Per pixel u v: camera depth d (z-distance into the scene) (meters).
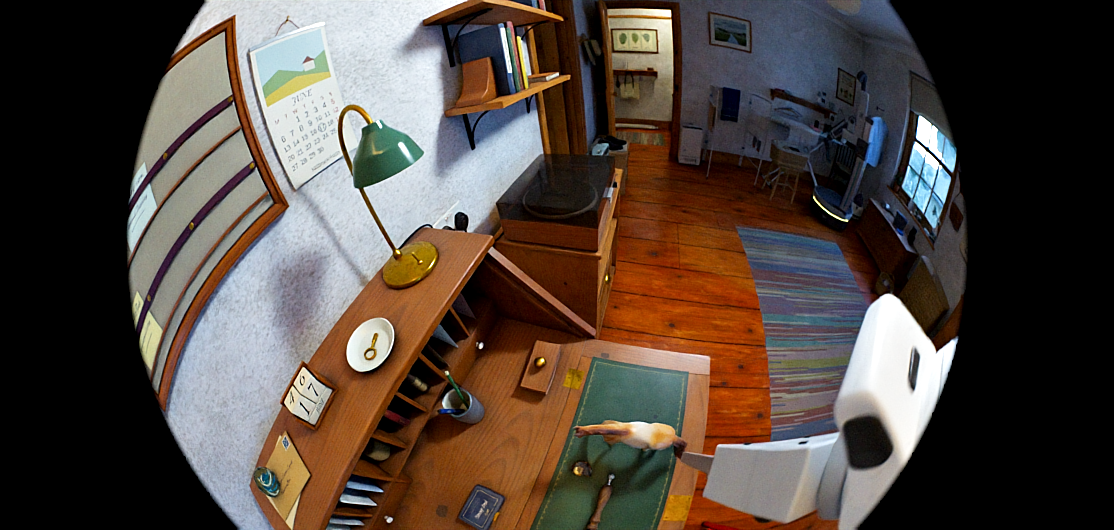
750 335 1.208
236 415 0.133
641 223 2.155
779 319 1.213
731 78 2.171
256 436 0.159
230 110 0.133
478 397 0.537
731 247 1.779
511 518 0.311
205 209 0.129
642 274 1.731
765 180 2.286
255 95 0.176
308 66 0.252
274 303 0.281
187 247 0.096
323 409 0.250
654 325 1.419
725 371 1.096
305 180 0.325
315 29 0.224
